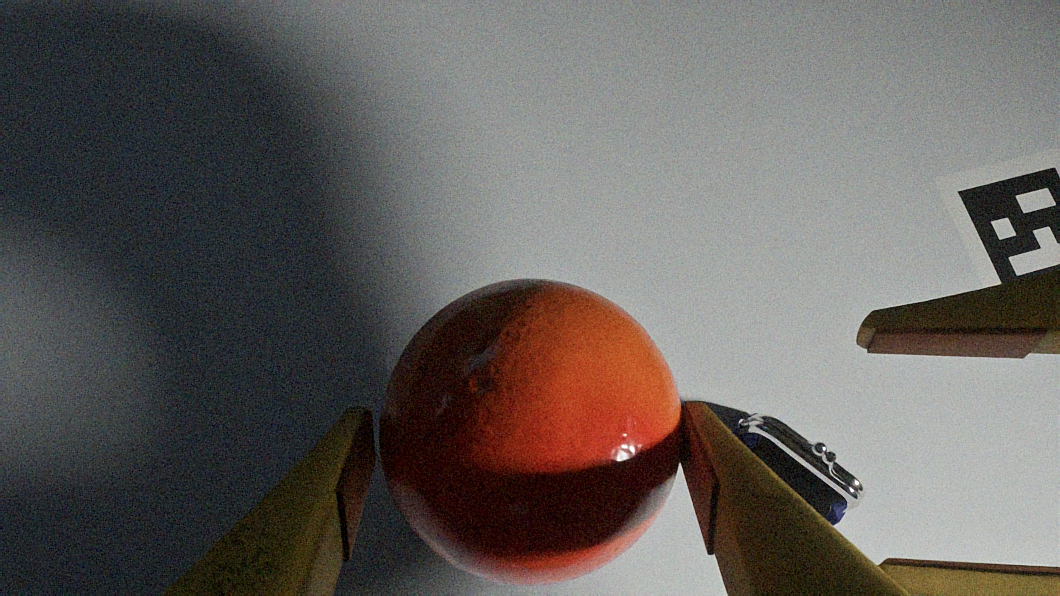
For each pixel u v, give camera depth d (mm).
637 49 544
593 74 535
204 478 436
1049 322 169
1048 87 564
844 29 564
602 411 159
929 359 492
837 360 487
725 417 471
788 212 516
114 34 516
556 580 170
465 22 540
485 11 544
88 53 510
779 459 426
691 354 481
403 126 512
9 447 433
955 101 553
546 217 501
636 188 512
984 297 174
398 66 525
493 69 530
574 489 156
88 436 438
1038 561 459
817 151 531
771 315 493
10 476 428
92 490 430
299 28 528
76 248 470
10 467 430
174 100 505
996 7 582
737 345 485
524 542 159
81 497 428
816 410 476
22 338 451
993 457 476
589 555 164
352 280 478
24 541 419
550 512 156
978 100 555
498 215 498
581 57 539
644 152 520
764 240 508
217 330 462
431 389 164
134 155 491
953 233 521
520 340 163
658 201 510
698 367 479
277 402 452
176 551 424
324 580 141
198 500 433
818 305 497
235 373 455
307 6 534
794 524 138
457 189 502
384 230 489
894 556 453
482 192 502
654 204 509
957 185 532
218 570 128
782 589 123
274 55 521
